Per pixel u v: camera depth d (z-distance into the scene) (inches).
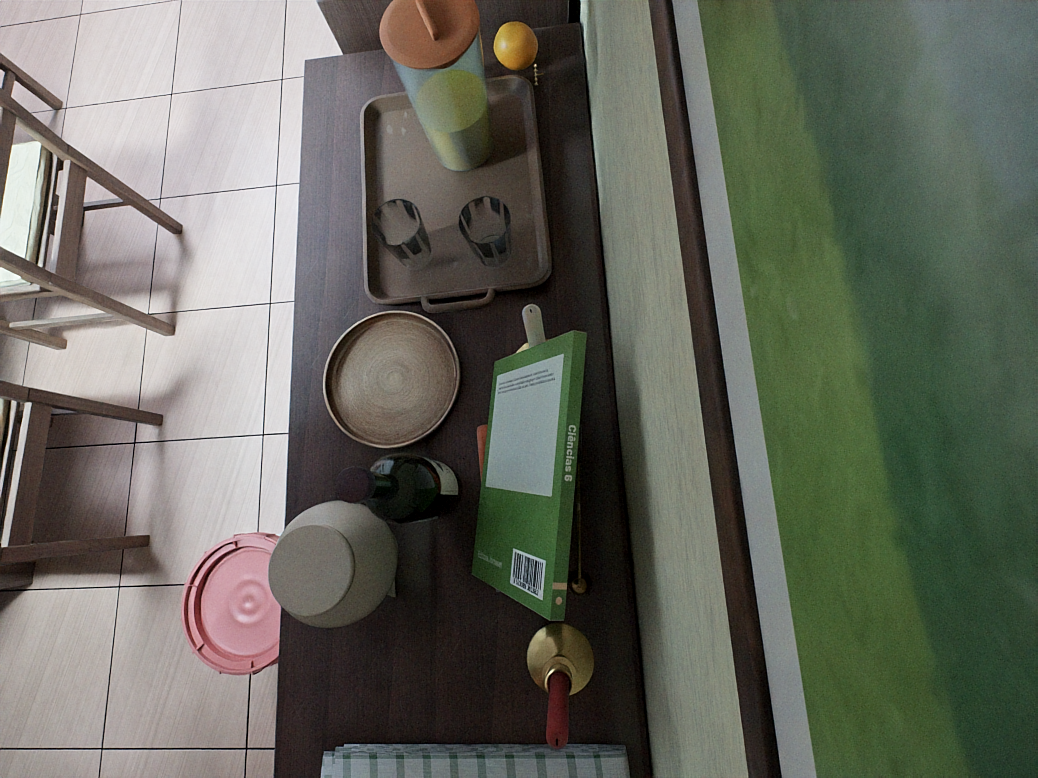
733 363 7.53
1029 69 2.64
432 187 32.82
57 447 67.93
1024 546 2.87
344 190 33.68
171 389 67.78
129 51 80.67
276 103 75.48
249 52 78.00
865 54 3.96
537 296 30.69
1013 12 2.70
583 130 32.66
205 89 77.55
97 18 82.84
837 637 5.05
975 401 3.14
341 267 32.53
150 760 58.44
